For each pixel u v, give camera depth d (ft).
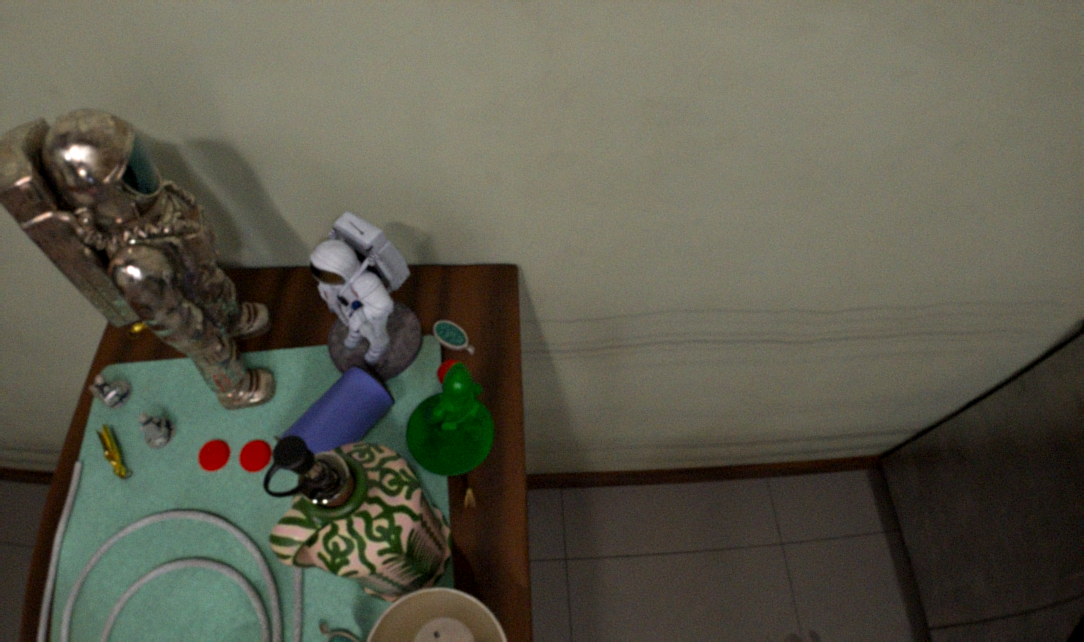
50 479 4.514
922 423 4.179
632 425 3.764
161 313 1.196
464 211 1.867
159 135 1.520
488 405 1.741
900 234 2.072
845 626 4.349
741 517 4.872
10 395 3.048
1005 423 3.442
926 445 4.233
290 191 1.749
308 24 1.278
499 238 1.997
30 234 1.015
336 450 1.076
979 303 2.572
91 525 1.459
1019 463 3.299
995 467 3.509
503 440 1.680
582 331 2.613
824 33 1.345
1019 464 3.298
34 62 1.269
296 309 1.913
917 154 1.710
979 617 3.493
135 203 1.109
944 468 4.016
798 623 4.371
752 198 1.873
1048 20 1.268
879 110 1.558
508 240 2.009
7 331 2.402
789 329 2.690
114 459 1.537
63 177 0.991
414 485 1.060
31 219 1.000
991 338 2.927
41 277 2.056
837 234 2.060
